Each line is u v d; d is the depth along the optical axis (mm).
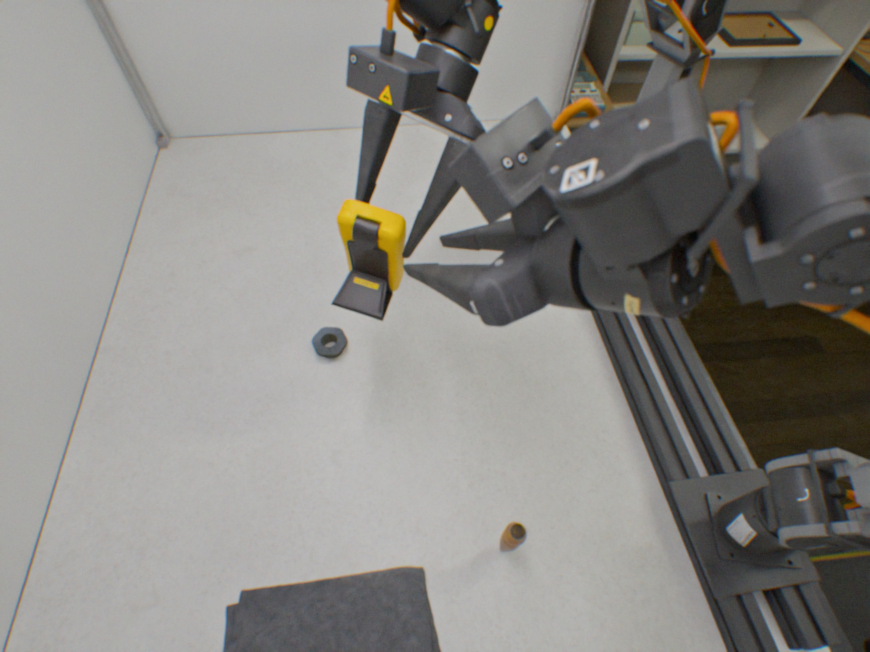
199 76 991
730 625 549
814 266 205
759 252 210
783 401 1684
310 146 1091
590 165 214
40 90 699
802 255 202
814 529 454
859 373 1760
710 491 622
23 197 643
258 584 587
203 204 971
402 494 654
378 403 730
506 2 957
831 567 1377
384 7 933
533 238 323
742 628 541
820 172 200
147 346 776
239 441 690
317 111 1090
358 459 680
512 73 1081
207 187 1000
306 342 789
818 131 212
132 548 606
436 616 573
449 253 913
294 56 985
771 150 230
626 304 266
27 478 601
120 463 667
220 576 591
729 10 1645
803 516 469
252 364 763
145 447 681
